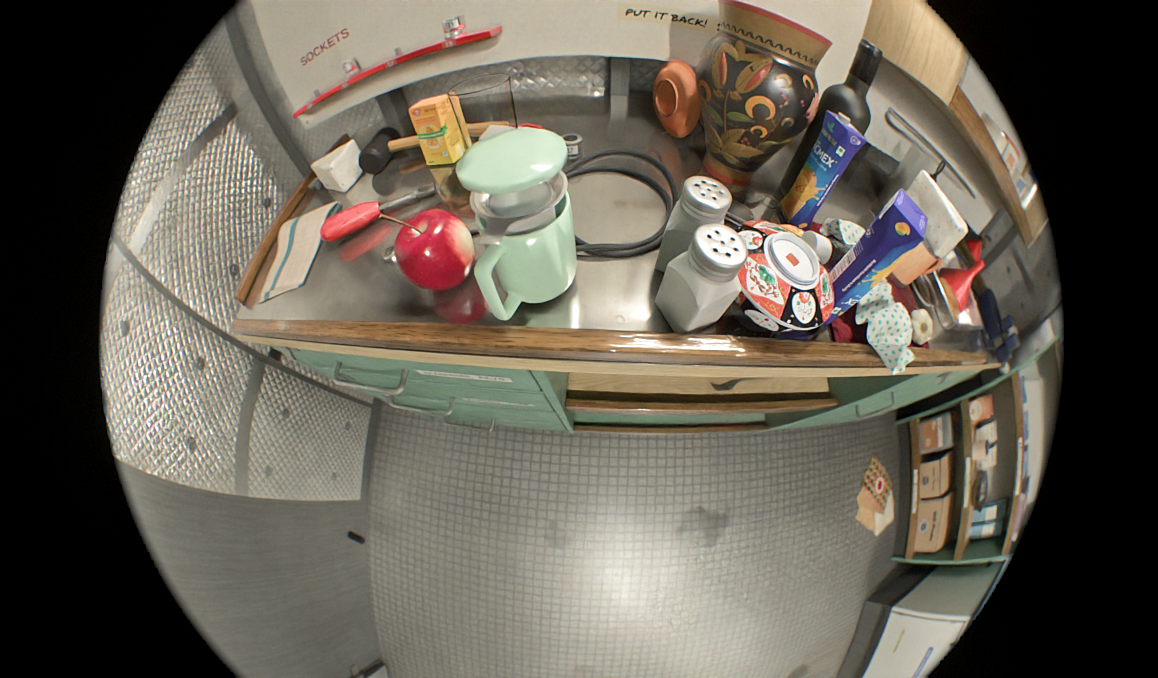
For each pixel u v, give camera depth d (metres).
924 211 0.180
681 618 0.761
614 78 0.430
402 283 0.287
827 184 0.226
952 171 0.175
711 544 0.887
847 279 0.186
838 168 0.202
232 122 0.200
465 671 0.634
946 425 0.616
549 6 0.226
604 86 0.489
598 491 0.996
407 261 0.221
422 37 0.243
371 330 0.236
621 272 0.282
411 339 0.232
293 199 0.378
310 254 0.318
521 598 0.821
